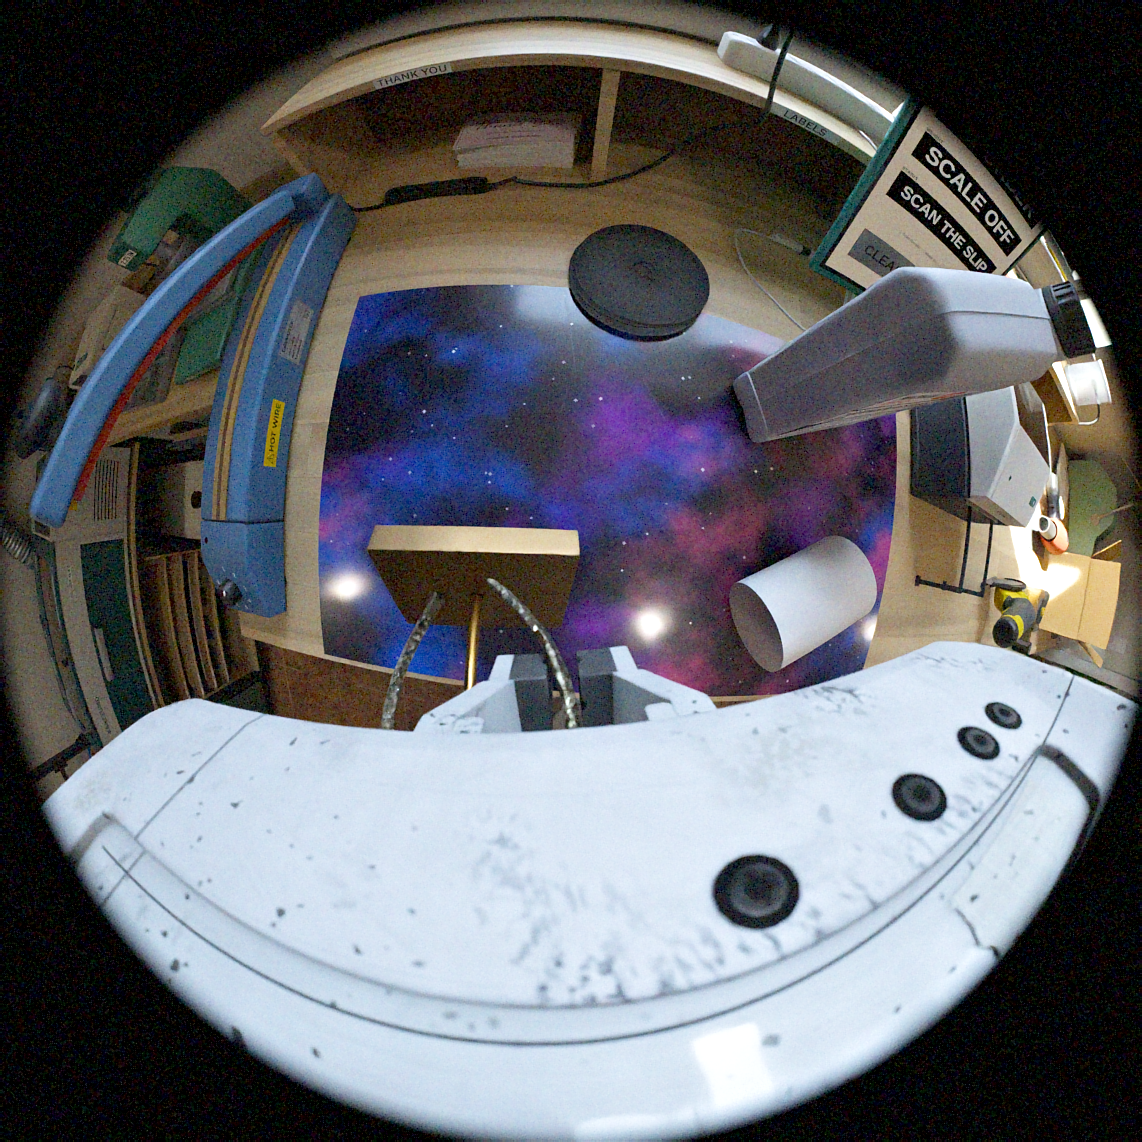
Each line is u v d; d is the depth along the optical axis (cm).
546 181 20.8
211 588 83.7
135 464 42.6
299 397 23.6
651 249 22.2
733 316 24.1
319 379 23.5
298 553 25.9
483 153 17.8
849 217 10.1
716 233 22.4
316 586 26.5
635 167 20.5
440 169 19.6
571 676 28.4
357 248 21.1
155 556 56.9
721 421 25.6
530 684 7.9
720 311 24.1
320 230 16.0
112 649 36.6
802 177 18.7
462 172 19.9
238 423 18.3
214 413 17.9
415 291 22.6
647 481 26.2
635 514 26.5
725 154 19.6
